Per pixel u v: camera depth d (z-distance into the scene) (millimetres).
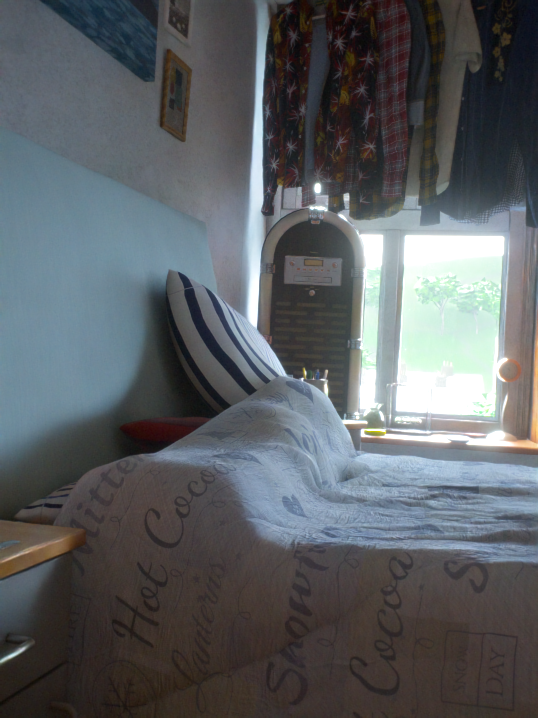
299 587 1207
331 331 3435
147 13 2424
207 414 2346
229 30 3175
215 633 1223
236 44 3257
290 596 1206
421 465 2322
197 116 2911
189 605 1243
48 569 1117
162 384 2057
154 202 2265
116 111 2341
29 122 1937
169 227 2303
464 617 1154
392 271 3603
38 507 1376
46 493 1544
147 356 1985
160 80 2608
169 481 1339
